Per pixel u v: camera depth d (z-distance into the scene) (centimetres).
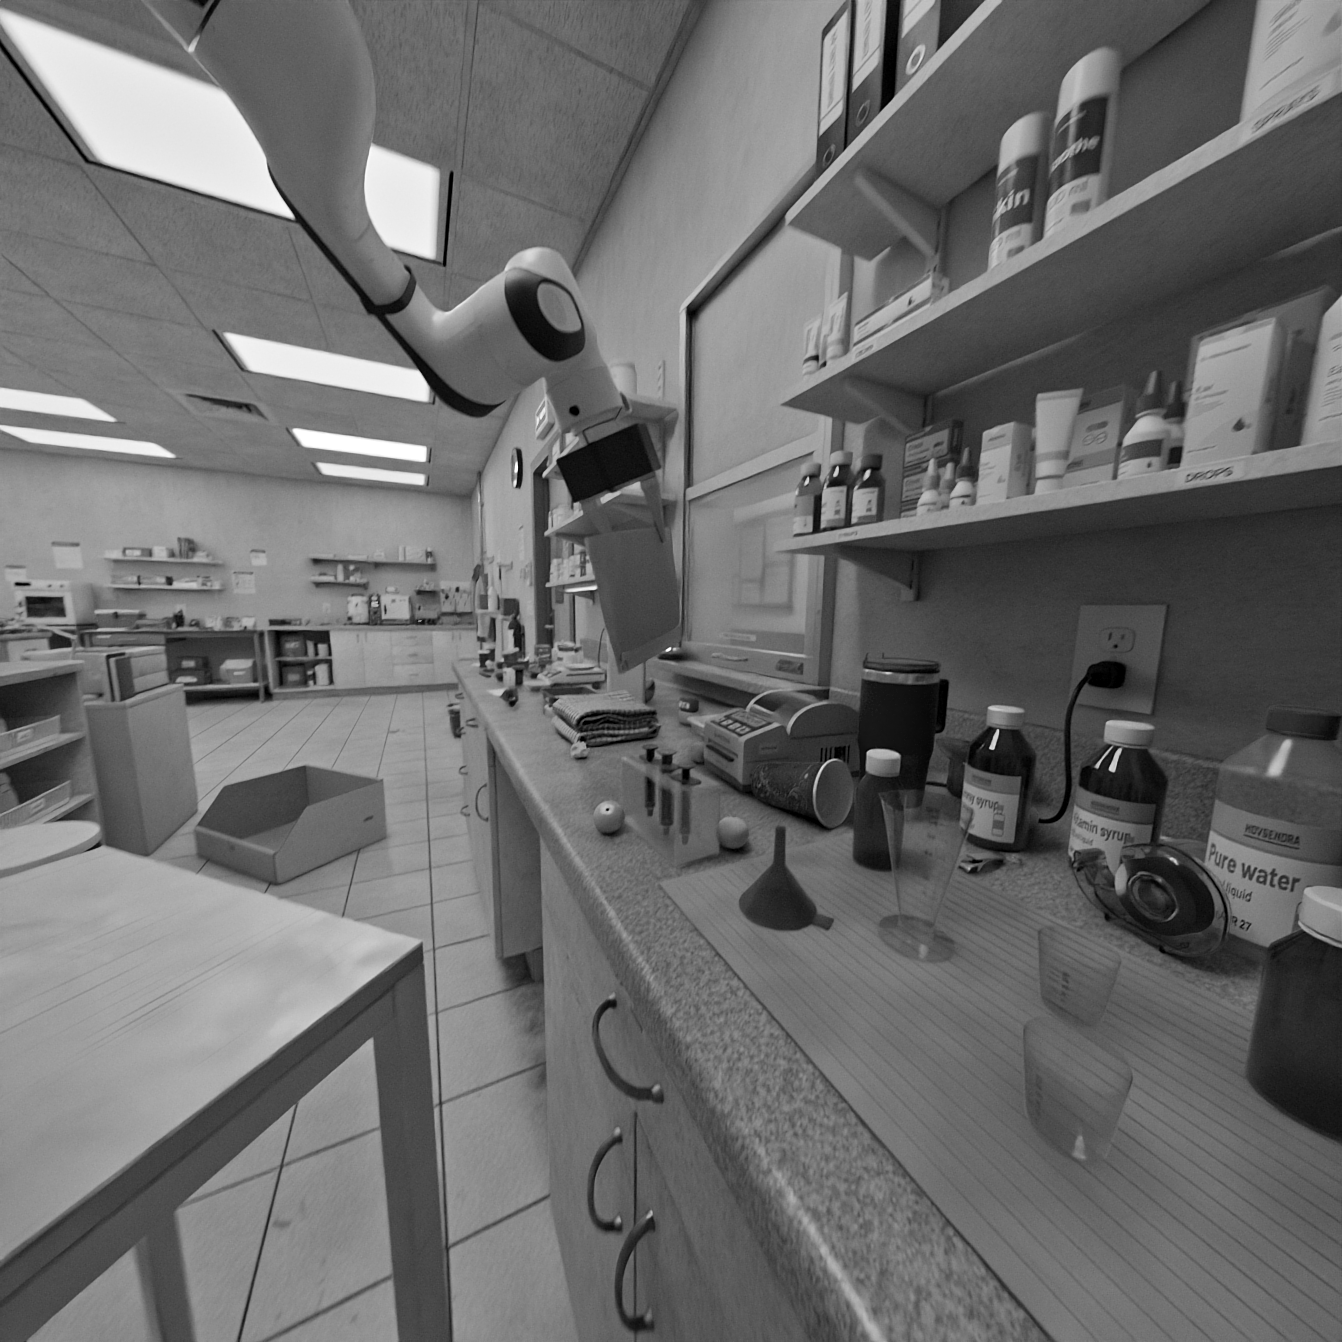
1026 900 44.5
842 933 39.1
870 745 60.9
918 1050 28.8
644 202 170.4
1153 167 56.0
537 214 203.2
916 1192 22.0
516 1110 116.2
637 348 181.9
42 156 179.5
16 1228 19.1
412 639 661.5
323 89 35.8
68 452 533.8
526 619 398.7
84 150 178.2
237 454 533.9
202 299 262.7
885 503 90.1
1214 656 53.8
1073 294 54.1
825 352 82.0
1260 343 37.5
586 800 66.4
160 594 591.2
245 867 215.6
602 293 210.4
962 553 77.9
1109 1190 21.9
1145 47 54.6
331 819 226.2
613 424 65.2
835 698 100.7
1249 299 50.2
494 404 60.1
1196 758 54.2
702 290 134.9
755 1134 24.4
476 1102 118.0
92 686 230.8
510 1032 137.5
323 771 265.5
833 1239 20.3
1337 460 33.8
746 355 124.3
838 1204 21.5
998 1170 22.7
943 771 79.9
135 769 224.6
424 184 190.8
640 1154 44.1
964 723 76.8
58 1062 26.0
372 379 355.8
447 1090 120.8
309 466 576.8
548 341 52.4
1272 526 49.6
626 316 189.2
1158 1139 24.1
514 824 146.6
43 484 538.3
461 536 727.4
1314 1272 19.2
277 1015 29.2
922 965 35.7
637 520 190.4
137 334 297.6
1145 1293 18.6
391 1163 36.3
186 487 589.2
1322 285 46.2
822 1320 19.2
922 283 62.8
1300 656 48.5
